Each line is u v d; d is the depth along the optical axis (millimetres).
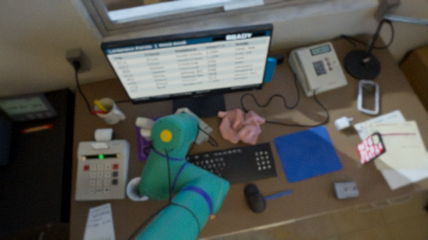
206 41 852
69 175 1171
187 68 954
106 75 1305
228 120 1142
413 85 1654
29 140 1192
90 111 1182
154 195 765
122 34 1134
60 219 1042
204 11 1112
